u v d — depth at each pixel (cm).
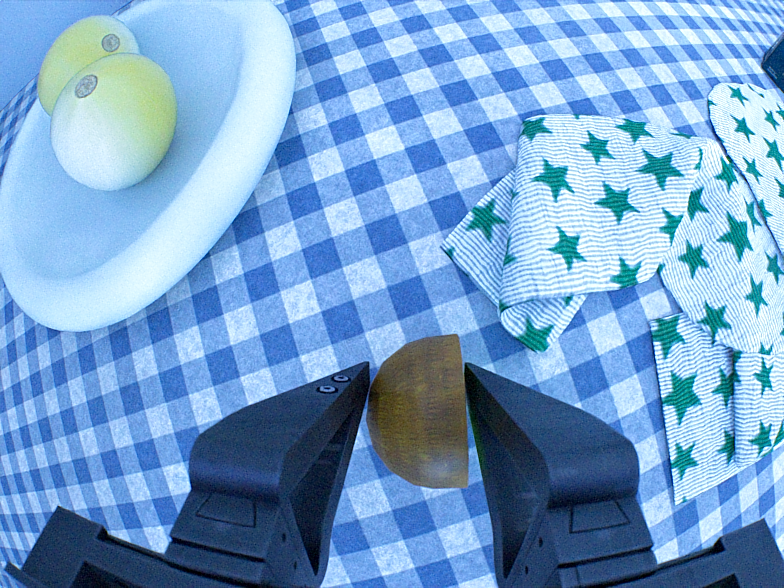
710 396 15.6
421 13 21.5
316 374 18.0
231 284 19.1
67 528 5.4
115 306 15.6
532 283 15.5
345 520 16.6
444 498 16.4
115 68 13.7
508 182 18.5
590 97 19.4
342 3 22.3
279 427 8.2
